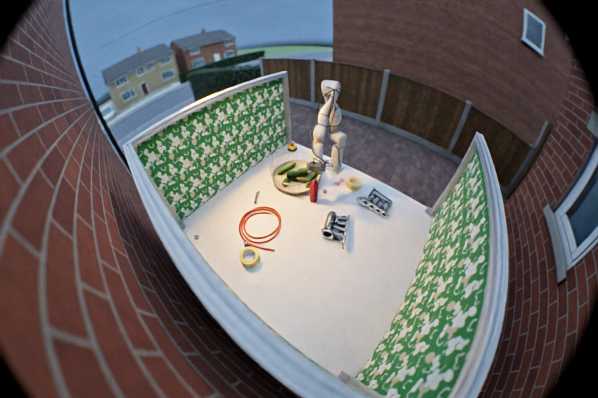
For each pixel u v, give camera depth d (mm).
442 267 594
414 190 2289
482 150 518
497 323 146
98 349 94
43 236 104
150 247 761
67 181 255
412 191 2279
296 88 4123
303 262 1041
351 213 1241
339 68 3119
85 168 440
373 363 571
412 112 2778
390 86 2733
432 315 444
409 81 2425
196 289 269
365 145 3037
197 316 568
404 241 1060
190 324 447
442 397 139
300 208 1299
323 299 891
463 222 585
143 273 445
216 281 279
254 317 241
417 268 915
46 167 163
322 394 158
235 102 1155
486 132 1867
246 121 1320
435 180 2399
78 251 189
